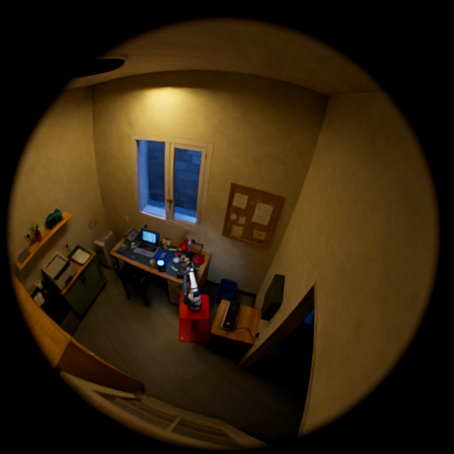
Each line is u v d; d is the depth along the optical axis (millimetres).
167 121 1847
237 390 1999
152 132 1964
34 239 1584
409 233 332
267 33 338
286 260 1828
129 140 2086
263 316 1649
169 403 1713
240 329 2042
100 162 2402
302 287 1135
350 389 319
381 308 373
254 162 1917
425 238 263
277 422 1587
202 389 1962
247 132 1741
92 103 1799
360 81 466
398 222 391
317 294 873
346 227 758
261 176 1989
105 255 2925
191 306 2133
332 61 402
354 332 455
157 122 1874
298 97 1379
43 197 1617
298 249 1509
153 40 440
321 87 1003
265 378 2161
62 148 1672
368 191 603
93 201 2667
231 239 2616
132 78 1544
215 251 2830
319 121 1458
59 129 1479
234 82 1443
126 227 3088
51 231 1761
